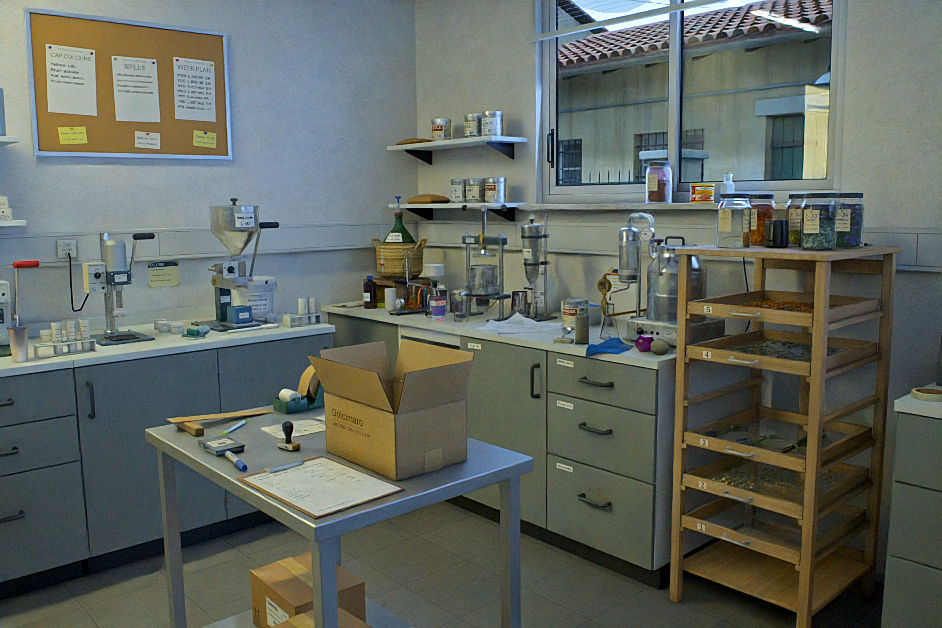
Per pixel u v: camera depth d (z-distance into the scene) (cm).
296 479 174.3
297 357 361.5
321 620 156.1
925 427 216.5
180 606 221.9
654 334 309.1
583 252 392.0
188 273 399.4
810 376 243.9
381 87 466.4
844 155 297.2
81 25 353.7
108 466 309.2
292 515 156.0
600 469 306.7
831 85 305.6
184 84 387.6
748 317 257.3
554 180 414.0
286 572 228.5
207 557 331.4
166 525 217.5
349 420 185.4
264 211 424.1
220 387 337.8
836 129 302.8
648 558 293.0
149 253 380.9
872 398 277.2
